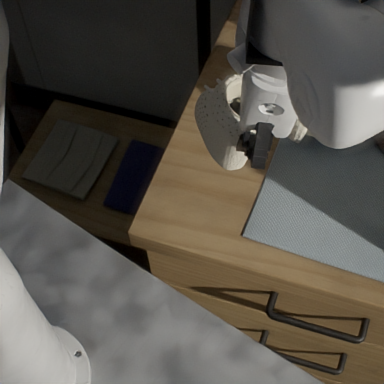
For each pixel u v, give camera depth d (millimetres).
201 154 788
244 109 511
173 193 758
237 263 704
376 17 326
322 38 322
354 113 322
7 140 1835
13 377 504
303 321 779
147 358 664
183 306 695
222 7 1306
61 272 724
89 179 1549
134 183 1532
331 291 680
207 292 884
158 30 1436
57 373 577
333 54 319
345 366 953
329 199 742
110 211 1511
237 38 458
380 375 937
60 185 1542
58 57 1654
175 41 1448
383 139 764
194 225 733
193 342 672
